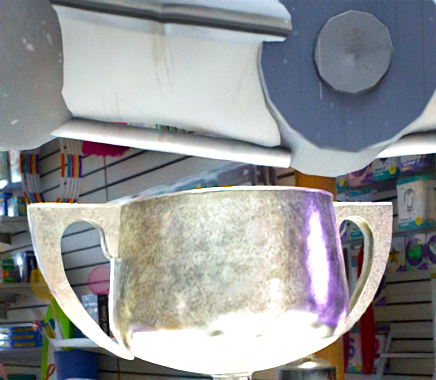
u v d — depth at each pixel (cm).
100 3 7.2
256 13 7.1
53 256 24.5
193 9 7.1
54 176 486.1
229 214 23.2
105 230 25.1
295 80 7.2
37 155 478.6
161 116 7.9
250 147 8.0
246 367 25.2
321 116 7.2
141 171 398.2
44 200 478.4
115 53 7.4
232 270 23.1
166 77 7.5
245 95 7.5
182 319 23.3
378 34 7.1
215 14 7.1
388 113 7.2
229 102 7.5
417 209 421.7
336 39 7.1
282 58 7.2
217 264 23.1
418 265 429.3
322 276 24.2
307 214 24.1
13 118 7.6
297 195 23.9
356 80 7.1
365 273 28.9
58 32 7.3
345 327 28.3
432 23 7.1
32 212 24.3
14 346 492.5
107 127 8.0
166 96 7.6
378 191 458.5
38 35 7.2
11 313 567.3
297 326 23.6
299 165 8.6
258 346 23.6
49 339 441.2
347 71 7.1
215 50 7.3
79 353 431.5
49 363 481.0
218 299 23.0
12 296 557.4
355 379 485.9
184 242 23.3
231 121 7.7
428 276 433.3
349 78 7.1
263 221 23.3
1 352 482.2
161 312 23.6
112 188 425.2
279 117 7.3
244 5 7.1
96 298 400.4
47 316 487.8
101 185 435.6
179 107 7.7
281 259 23.4
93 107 7.8
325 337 24.9
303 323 23.7
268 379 325.3
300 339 24.0
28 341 497.4
